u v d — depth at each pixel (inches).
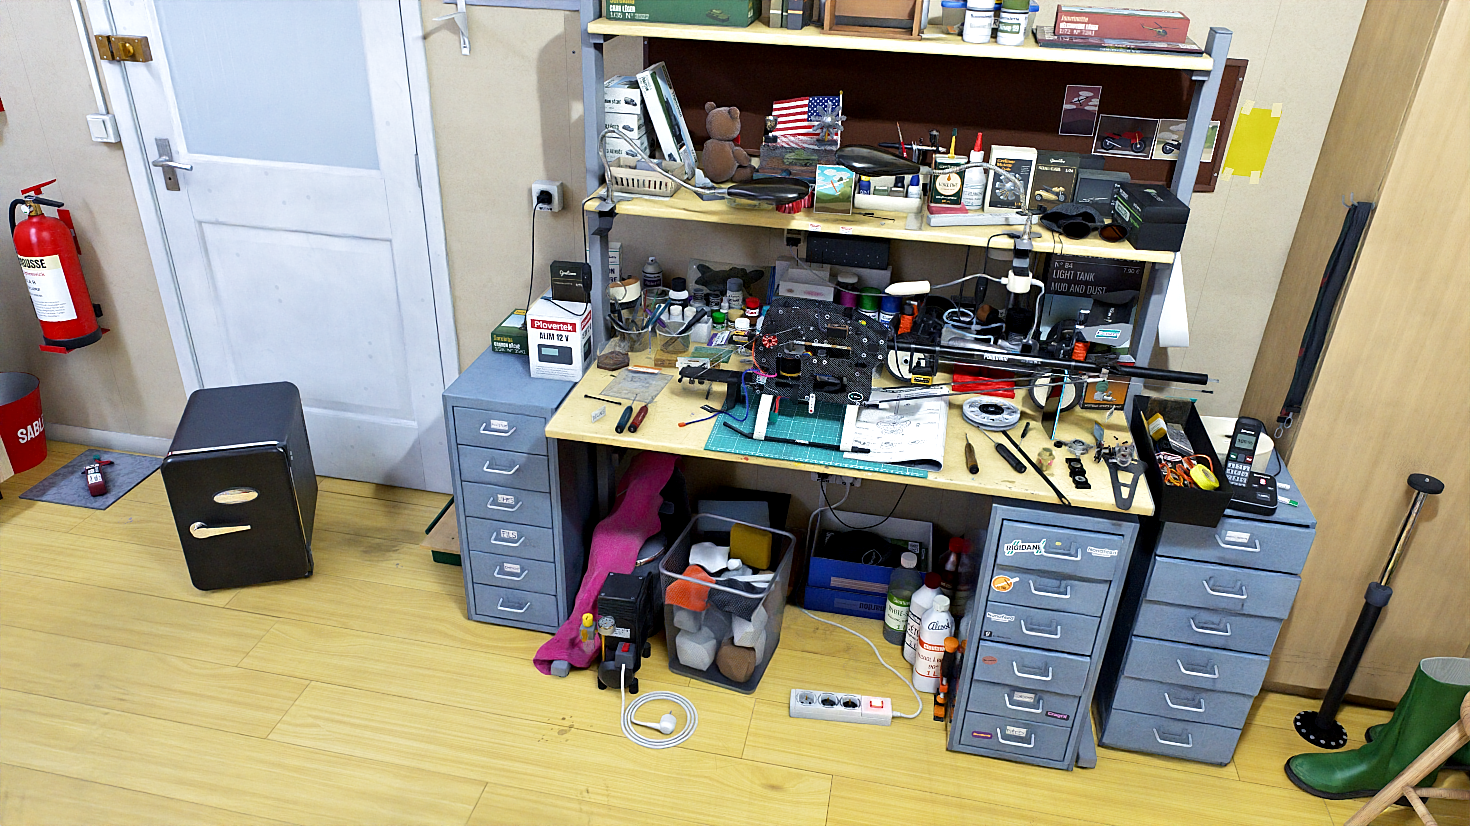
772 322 79.28
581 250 106.04
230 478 101.43
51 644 100.03
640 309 104.90
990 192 84.40
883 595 105.49
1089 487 76.18
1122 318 85.07
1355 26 82.47
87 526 117.67
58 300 115.81
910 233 80.39
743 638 92.74
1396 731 84.63
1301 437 84.47
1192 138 77.54
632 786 86.60
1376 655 92.40
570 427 82.44
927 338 91.92
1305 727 93.93
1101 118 89.30
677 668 99.16
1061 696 85.18
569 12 94.87
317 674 97.38
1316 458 85.03
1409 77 72.34
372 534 117.87
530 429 91.54
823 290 96.65
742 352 92.20
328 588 108.91
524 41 97.01
